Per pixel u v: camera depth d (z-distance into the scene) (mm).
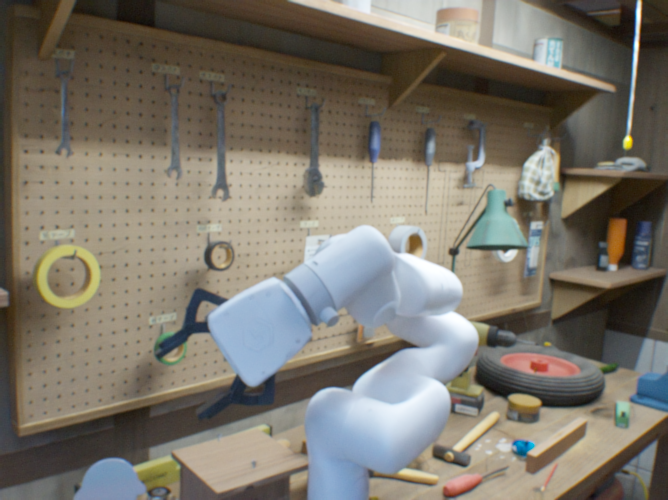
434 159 1798
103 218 1137
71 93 1103
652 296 2774
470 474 1395
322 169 1496
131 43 1131
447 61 1693
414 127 1716
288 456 1039
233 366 736
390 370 1037
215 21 1284
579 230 2598
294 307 760
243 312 739
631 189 2712
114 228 1154
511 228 1550
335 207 1544
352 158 1563
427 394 960
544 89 2171
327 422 932
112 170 1137
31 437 1130
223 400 739
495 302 2139
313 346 1553
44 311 1085
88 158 1104
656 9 2384
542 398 1805
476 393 1711
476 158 1945
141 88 1156
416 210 1771
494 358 1971
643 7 2351
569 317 2637
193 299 743
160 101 1185
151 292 1223
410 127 1704
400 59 1593
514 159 2102
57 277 1094
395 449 881
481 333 1692
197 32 1259
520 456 1495
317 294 758
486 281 2081
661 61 2684
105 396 1185
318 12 1211
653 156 2736
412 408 924
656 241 2749
